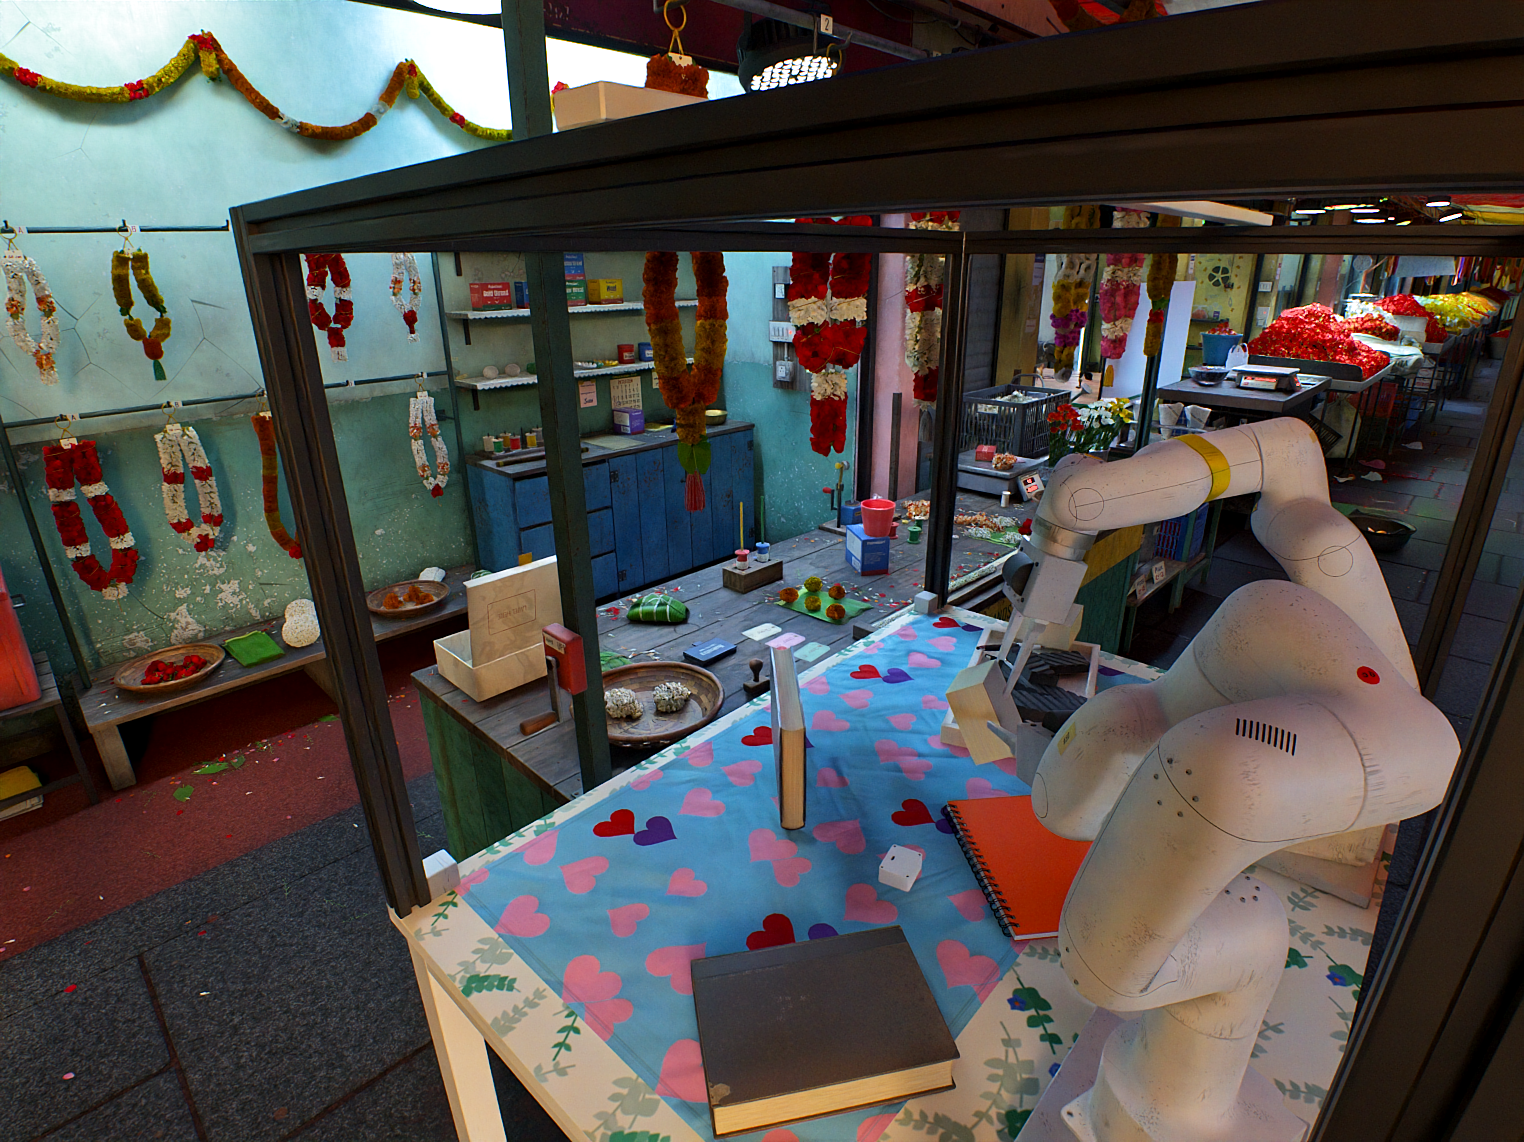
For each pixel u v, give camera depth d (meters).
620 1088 0.731
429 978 0.952
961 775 1.184
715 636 2.065
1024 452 3.697
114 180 2.567
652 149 0.310
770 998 0.770
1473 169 0.155
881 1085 0.713
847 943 0.833
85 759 2.773
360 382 3.144
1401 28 0.156
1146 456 0.868
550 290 1.107
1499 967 0.196
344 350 3.012
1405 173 0.162
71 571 2.743
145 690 2.632
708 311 1.265
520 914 0.933
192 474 2.770
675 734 1.536
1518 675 0.172
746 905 0.946
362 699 0.829
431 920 0.925
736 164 0.295
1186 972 0.523
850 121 0.249
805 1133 0.690
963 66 0.220
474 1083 1.044
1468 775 0.185
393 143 3.167
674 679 1.799
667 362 1.219
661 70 1.092
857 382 3.897
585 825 1.085
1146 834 0.447
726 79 3.945
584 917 0.929
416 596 3.399
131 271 2.663
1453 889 0.192
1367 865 0.962
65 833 2.397
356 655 0.821
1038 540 0.969
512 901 0.953
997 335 4.550
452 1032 0.996
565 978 0.848
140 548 2.881
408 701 3.162
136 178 2.608
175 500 2.727
